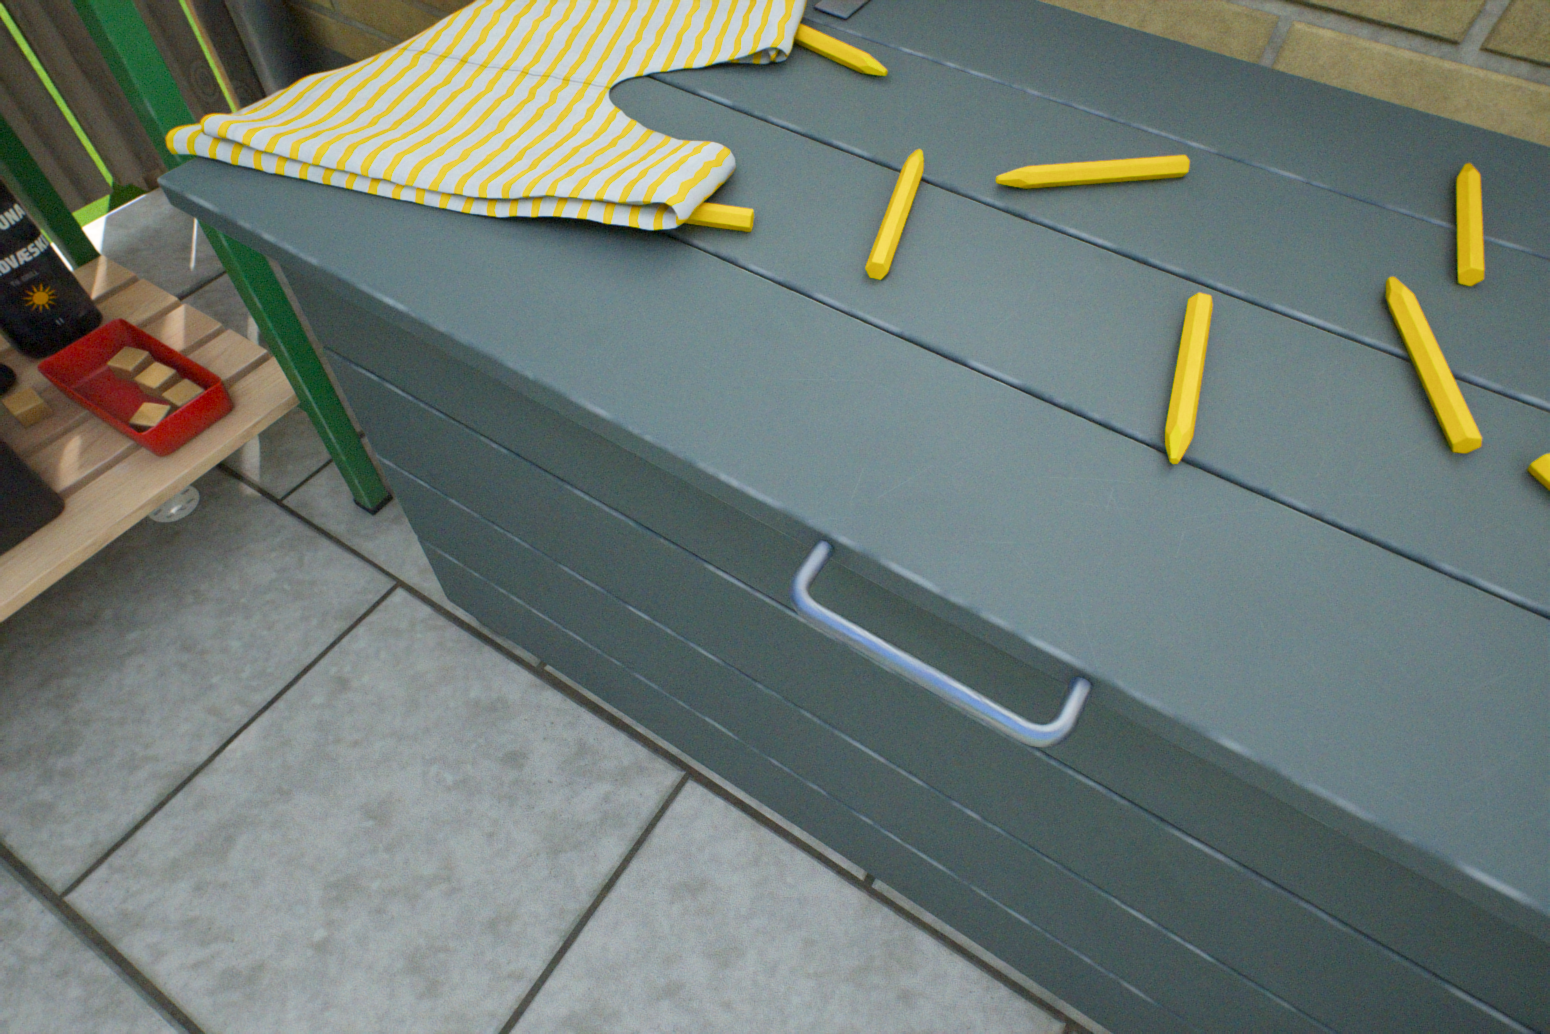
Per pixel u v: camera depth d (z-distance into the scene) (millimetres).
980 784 542
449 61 611
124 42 632
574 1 660
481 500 678
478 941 794
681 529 530
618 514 567
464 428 606
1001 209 540
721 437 421
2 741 890
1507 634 370
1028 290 492
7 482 770
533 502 626
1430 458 427
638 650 714
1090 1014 709
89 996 762
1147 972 595
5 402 876
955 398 441
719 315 472
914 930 810
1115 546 391
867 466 413
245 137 525
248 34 1309
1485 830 322
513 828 852
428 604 997
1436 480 419
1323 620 372
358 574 1013
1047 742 344
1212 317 483
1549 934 313
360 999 765
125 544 1029
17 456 774
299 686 932
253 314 832
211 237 763
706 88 606
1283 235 527
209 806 857
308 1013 758
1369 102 619
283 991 767
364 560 1029
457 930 798
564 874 829
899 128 584
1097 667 355
